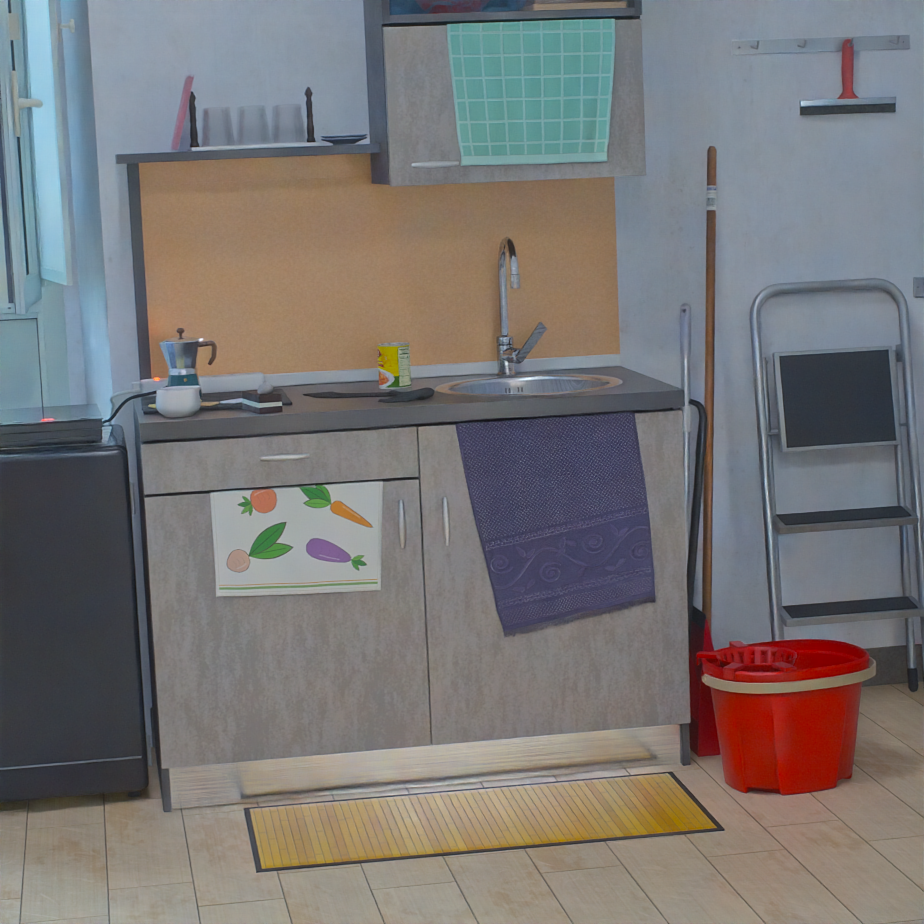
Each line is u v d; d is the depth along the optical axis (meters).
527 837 4.578
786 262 5.534
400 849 4.535
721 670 4.777
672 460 4.943
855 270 5.568
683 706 5.025
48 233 5.420
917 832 4.514
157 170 5.226
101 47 5.177
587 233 5.425
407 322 5.377
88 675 4.877
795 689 4.723
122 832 4.739
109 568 4.853
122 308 5.267
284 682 4.858
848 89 5.473
